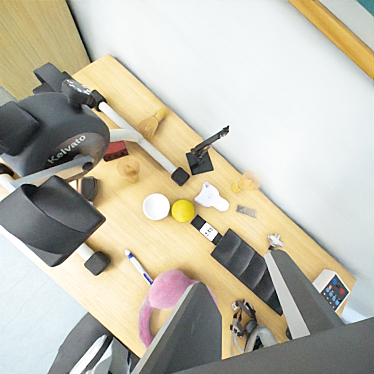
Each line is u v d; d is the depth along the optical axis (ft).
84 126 0.921
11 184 0.754
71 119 0.857
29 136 0.778
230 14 1.001
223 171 2.024
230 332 1.672
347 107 0.956
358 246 1.712
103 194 1.705
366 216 1.394
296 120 1.199
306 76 0.977
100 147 1.161
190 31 1.237
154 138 1.938
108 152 1.636
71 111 0.878
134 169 1.651
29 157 0.811
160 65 1.697
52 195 0.788
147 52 1.684
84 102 0.885
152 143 1.921
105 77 1.975
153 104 2.025
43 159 0.856
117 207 1.706
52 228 0.629
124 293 1.563
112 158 1.754
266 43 0.988
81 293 1.499
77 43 2.254
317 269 2.001
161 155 1.794
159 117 1.887
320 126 1.123
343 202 1.443
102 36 1.981
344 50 0.762
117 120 1.778
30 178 0.808
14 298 3.273
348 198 1.382
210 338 0.206
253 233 1.936
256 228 1.956
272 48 0.986
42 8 1.773
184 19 1.202
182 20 1.217
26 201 0.603
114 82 1.984
